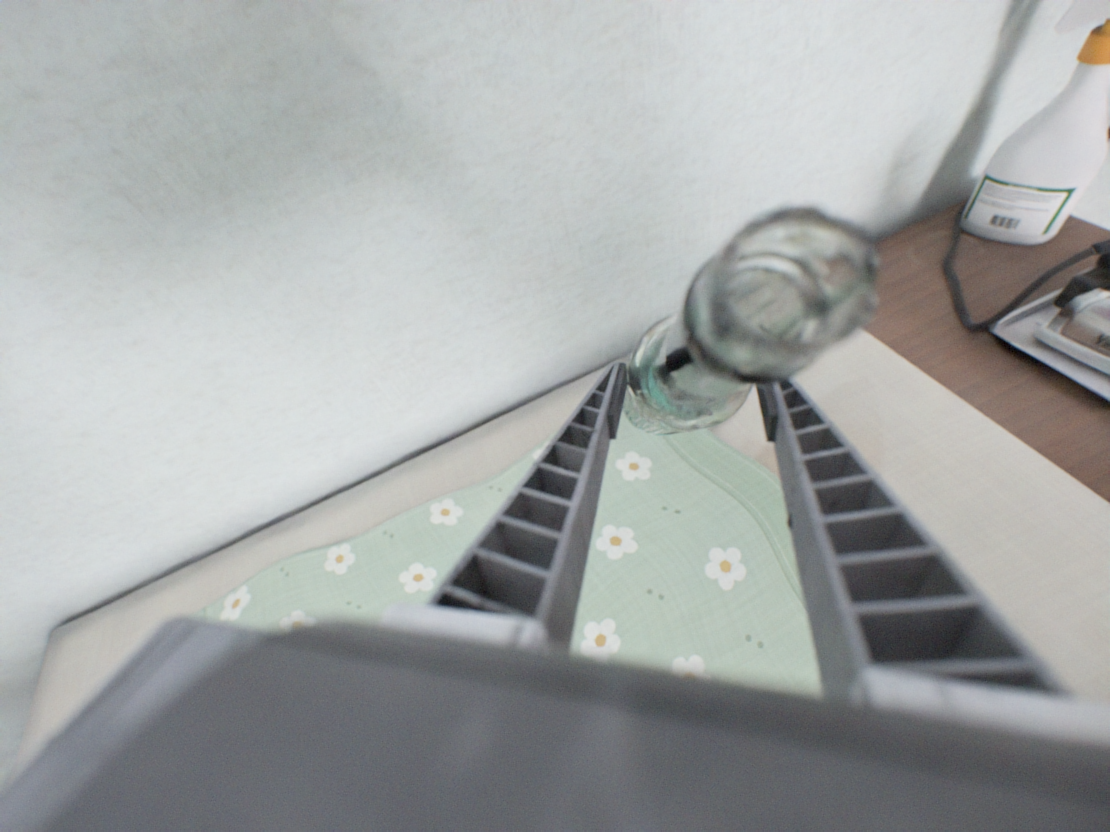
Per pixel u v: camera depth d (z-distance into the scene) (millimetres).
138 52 273
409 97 331
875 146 505
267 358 426
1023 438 417
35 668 606
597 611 409
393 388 499
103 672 500
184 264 353
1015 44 480
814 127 463
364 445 540
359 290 413
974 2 434
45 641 579
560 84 359
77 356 371
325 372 457
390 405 513
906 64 452
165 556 551
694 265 529
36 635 566
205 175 321
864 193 546
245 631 62
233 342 406
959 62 471
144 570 555
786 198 510
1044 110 463
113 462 445
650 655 380
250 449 488
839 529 91
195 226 339
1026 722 56
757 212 509
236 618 495
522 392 571
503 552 108
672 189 453
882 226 595
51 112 278
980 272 525
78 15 257
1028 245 530
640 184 438
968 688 59
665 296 546
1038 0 456
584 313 520
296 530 544
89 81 275
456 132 356
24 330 347
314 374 454
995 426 421
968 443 415
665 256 506
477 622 78
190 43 278
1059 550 356
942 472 407
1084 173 467
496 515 104
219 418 451
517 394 571
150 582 572
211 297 375
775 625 371
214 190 329
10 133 278
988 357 467
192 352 399
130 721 55
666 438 489
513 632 75
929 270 544
